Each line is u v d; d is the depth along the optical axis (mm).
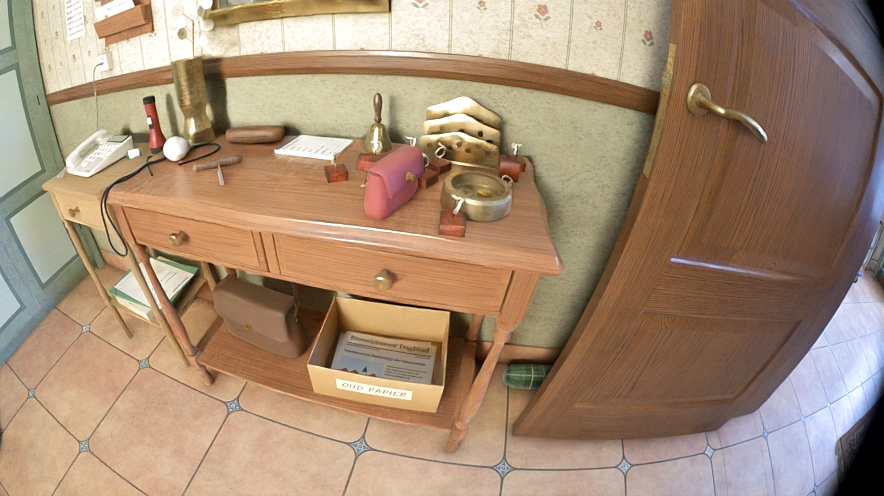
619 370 648
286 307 945
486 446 893
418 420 844
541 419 822
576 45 604
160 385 1072
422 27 689
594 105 657
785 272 360
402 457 890
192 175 697
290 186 636
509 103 723
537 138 743
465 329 1125
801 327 358
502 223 519
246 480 810
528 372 1030
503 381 1095
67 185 803
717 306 469
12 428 716
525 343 1090
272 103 885
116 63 943
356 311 1072
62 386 969
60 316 1293
